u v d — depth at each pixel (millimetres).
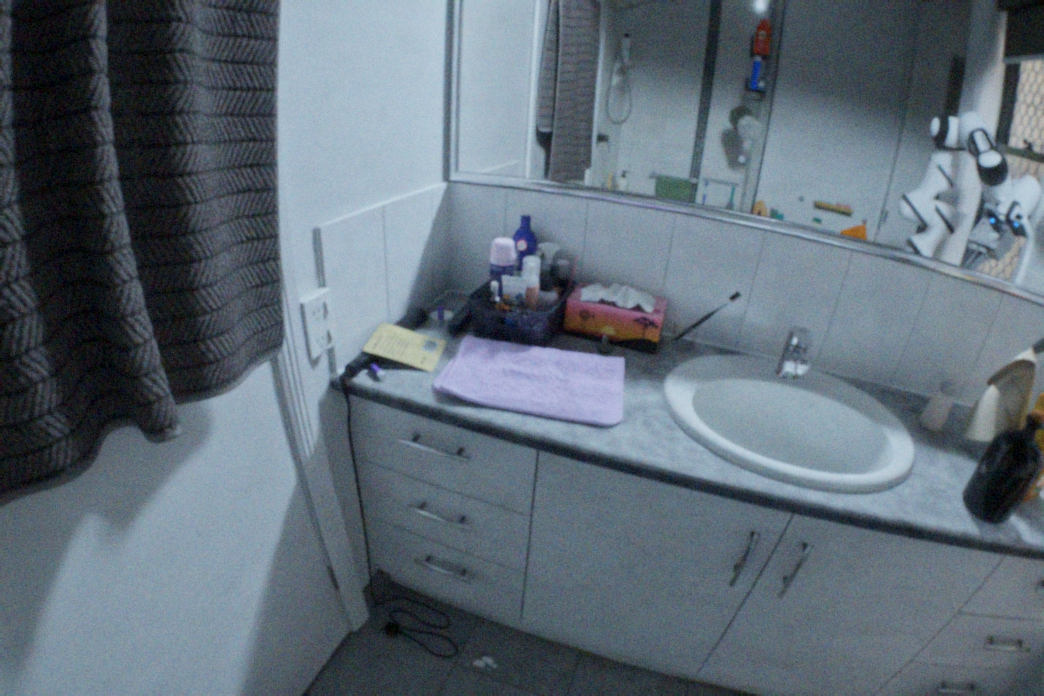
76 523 483
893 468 759
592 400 921
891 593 757
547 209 1175
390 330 1069
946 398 846
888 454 824
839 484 732
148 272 485
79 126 326
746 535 815
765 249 1033
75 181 353
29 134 312
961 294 891
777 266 1039
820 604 827
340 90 787
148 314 501
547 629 1154
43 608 427
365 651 1189
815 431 991
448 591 1224
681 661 1045
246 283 638
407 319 1128
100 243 377
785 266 1032
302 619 1012
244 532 803
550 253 1175
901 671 834
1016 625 674
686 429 869
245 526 804
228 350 599
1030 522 628
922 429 890
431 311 1251
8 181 284
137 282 427
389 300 1102
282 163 696
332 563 1083
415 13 906
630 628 1043
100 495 519
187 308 530
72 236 384
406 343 1047
